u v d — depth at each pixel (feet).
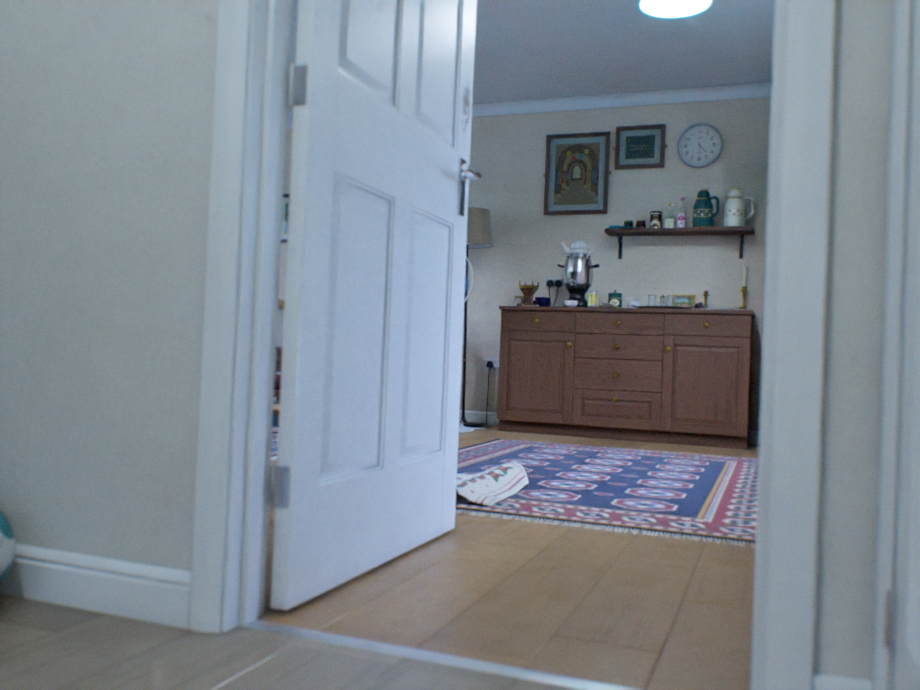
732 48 16.079
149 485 5.001
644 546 7.484
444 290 7.388
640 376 17.404
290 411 5.151
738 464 13.825
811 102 3.697
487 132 20.384
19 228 5.447
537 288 19.379
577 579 6.258
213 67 4.933
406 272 6.596
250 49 4.843
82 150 5.276
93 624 4.818
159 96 5.070
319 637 4.732
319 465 5.426
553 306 19.646
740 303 18.148
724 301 18.269
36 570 5.234
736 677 4.413
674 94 18.723
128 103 5.155
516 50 16.656
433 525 7.295
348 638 4.724
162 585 4.885
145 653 4.403
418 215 6.864
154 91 5.085
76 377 5.232
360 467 6.045
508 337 18.469
